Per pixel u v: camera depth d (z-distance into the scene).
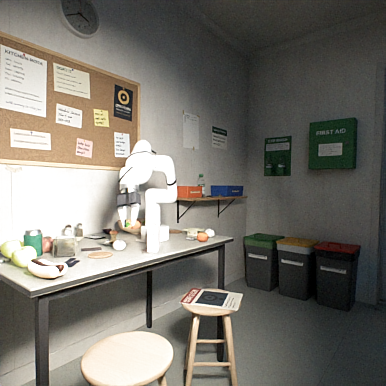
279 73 3.009
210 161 2.702
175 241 1.522
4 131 1.355
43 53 1.481
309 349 1.812
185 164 2.419
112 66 1.823
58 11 1.531
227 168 2.941
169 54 2.222
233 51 2.950
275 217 3.078
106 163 1.800
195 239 1.571
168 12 2.196
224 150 2.885
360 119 2.557
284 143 2.986
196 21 2.464
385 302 2.573
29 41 1.437
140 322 2.070
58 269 0.872
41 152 1.491
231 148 2.988
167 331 2.013
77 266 1.033
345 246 2.486
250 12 2.437
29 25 1.434
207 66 2.611
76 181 1.660
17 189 1.419
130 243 1.456
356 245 2.536
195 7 2.367
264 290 2.820
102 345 1.018
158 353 0.974
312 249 2.590
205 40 2.574
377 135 2.469
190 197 2.193
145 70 2.038
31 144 1.451
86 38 1.669
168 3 2.193
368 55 2.507
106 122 1.789
